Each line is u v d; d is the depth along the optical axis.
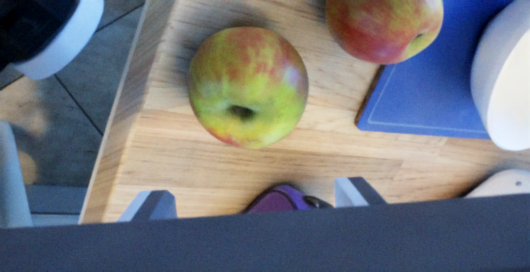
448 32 0.429
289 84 0.312
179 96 0.364
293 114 0.323
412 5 0.318
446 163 0.547
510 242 0.067
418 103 0.464
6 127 1.115
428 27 0.331
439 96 0.470
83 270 0.067
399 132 0.476
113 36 1.138
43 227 0.080
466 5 0.420
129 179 0.387
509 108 0.475
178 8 0.327
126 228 0.079
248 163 0.428
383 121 0.458
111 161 0.391
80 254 0.071
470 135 0.526
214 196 0.433
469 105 0.497
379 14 0.320
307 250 0.069
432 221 0.074
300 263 0.066
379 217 0.077
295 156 0.446
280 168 0.447
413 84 0.447
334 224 0.076
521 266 0.061
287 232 0.074
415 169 0.530
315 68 0.400
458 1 0.413
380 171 0.507
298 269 0.064
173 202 0.140
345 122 0.448
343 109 0.438
